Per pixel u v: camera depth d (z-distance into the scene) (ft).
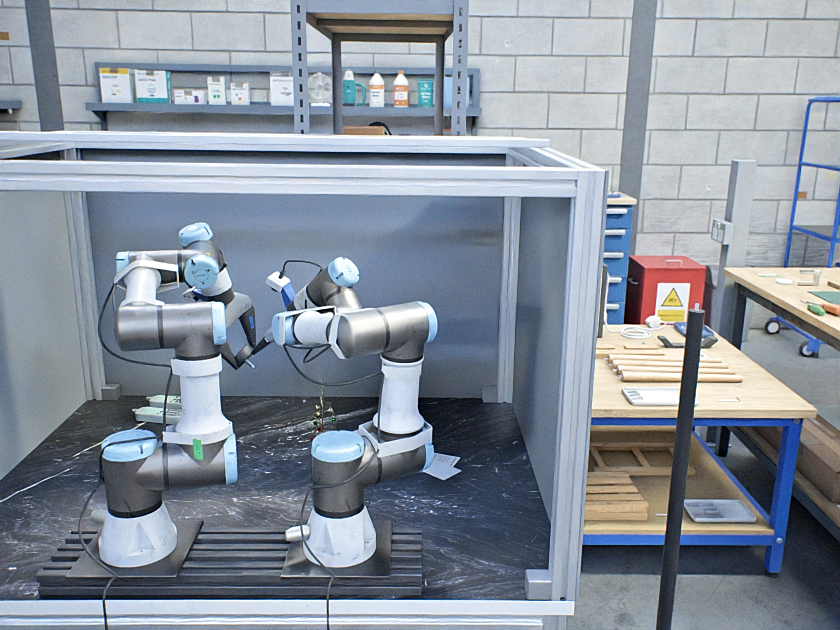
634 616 8.189
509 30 16.487
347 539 4.453
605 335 10.697
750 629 8.026
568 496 4.298
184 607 4.425
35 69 16.486
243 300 5.584
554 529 4.345
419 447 4.654
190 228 5.196
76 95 16.638
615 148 17.184
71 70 16.507
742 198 11.235
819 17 16.571
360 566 4.468
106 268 7.027
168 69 16.401
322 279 5.089
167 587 4.437
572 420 4.179
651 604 8.386
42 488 5.628
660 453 10.543
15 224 5.917
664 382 8.964
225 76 16.600
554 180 3.840
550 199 5.324
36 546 4.918
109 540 4.453
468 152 6.656
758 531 8.725
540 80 16.769
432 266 7.049
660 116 17.027
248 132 16.757
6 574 4.636
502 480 5.808
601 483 9.352
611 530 8.682
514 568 4.734
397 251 7.009
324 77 16.138
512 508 5.418
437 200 6.892
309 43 16.464
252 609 4.433
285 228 6.945
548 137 17.089
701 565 9.095
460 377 7.333
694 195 17.503
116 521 4.443
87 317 7.013
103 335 7.192
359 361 7.282
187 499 5.491
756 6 16.483
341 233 6.962
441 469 5.958
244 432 6.576
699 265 16.633
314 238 6.971
